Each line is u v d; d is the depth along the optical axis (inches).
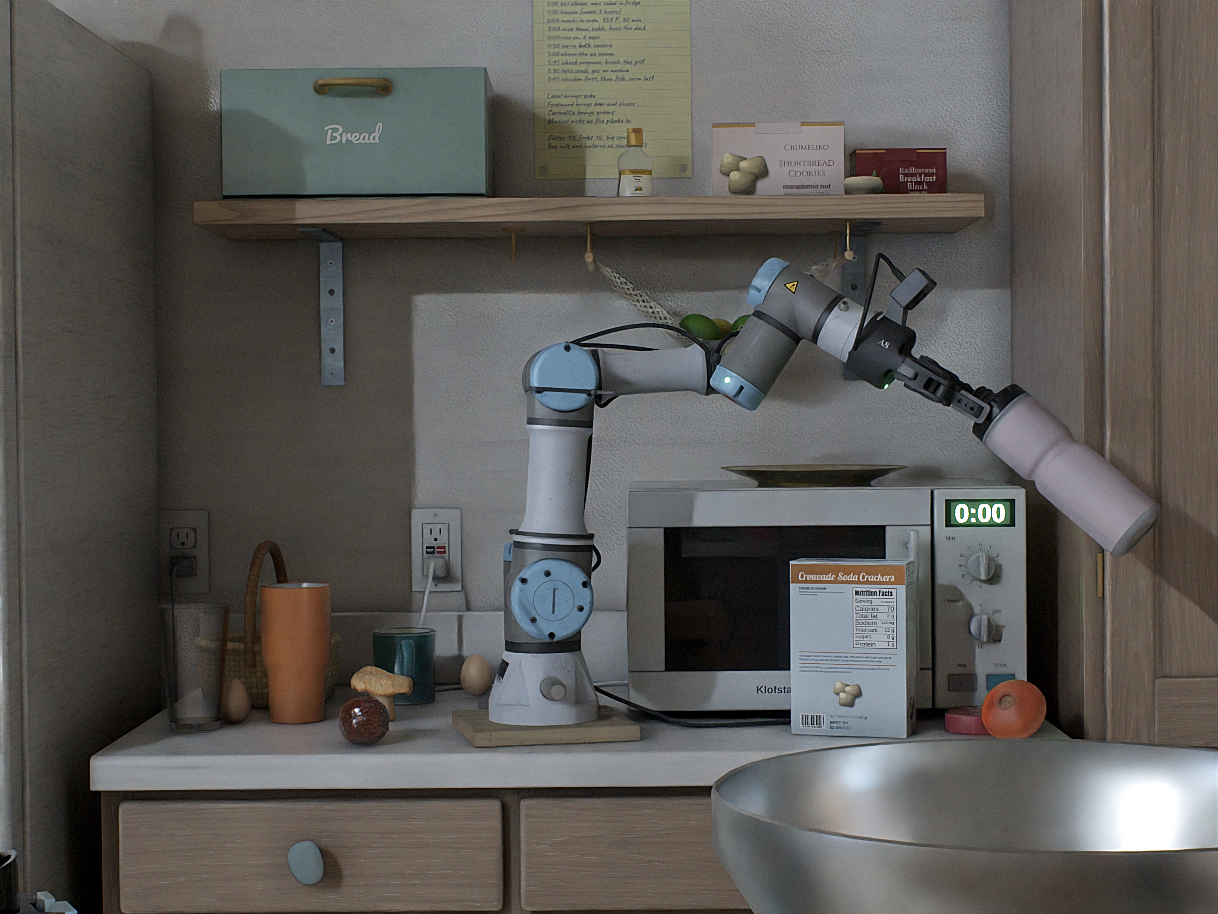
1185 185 100.85
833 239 120.89
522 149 120.95
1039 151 111.80
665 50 120.69
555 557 95.85
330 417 121.42
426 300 121.21
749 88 120.74
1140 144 100.51
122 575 112.15
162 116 121.12
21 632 94.24
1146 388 100.77
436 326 121.24
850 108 120.71
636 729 99.54
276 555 116.02
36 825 95.65
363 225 112.17
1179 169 100.83
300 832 97.36
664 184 120.92
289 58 120.97
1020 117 117.15
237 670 111.21
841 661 100.42
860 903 16.45
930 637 105.19
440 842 97.30
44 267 97.78
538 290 121.13
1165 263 100.94
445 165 111.59
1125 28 100.39
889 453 121.14
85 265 105.12
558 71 120.76
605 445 121.30
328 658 106.92
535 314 121.16
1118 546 92.05
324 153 111.53
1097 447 101.65
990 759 21.26
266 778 96.52
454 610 121.60
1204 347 101.01
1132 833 20.72
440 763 96.43
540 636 95.59
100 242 108.13
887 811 20.96
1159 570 101.19
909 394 121.05
